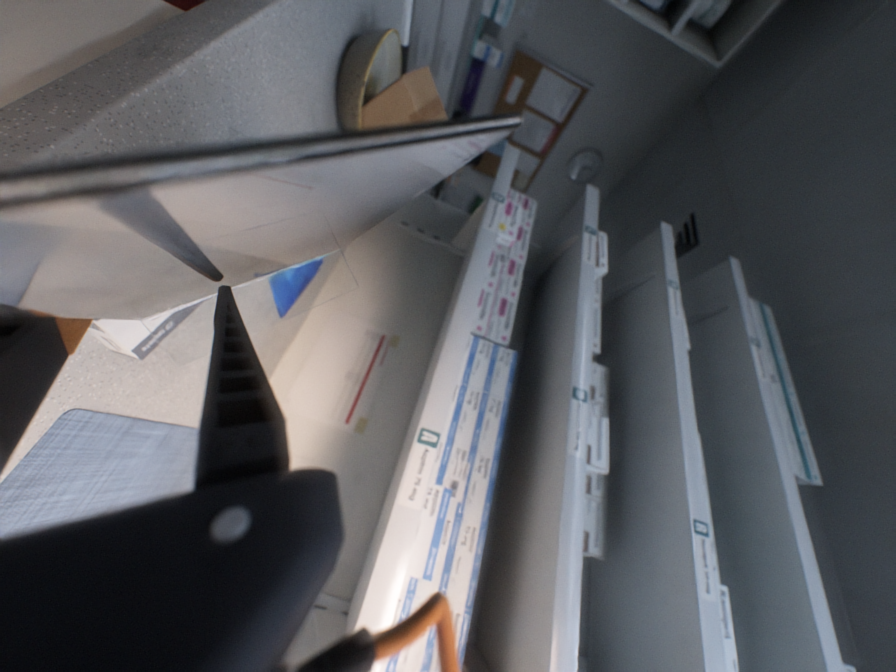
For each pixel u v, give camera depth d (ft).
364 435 1.952
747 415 2.095
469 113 6.746
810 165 3.366
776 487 1.817
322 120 1.388
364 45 1.287
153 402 1.015
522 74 6.104
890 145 2.771
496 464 1.591
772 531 1.765
